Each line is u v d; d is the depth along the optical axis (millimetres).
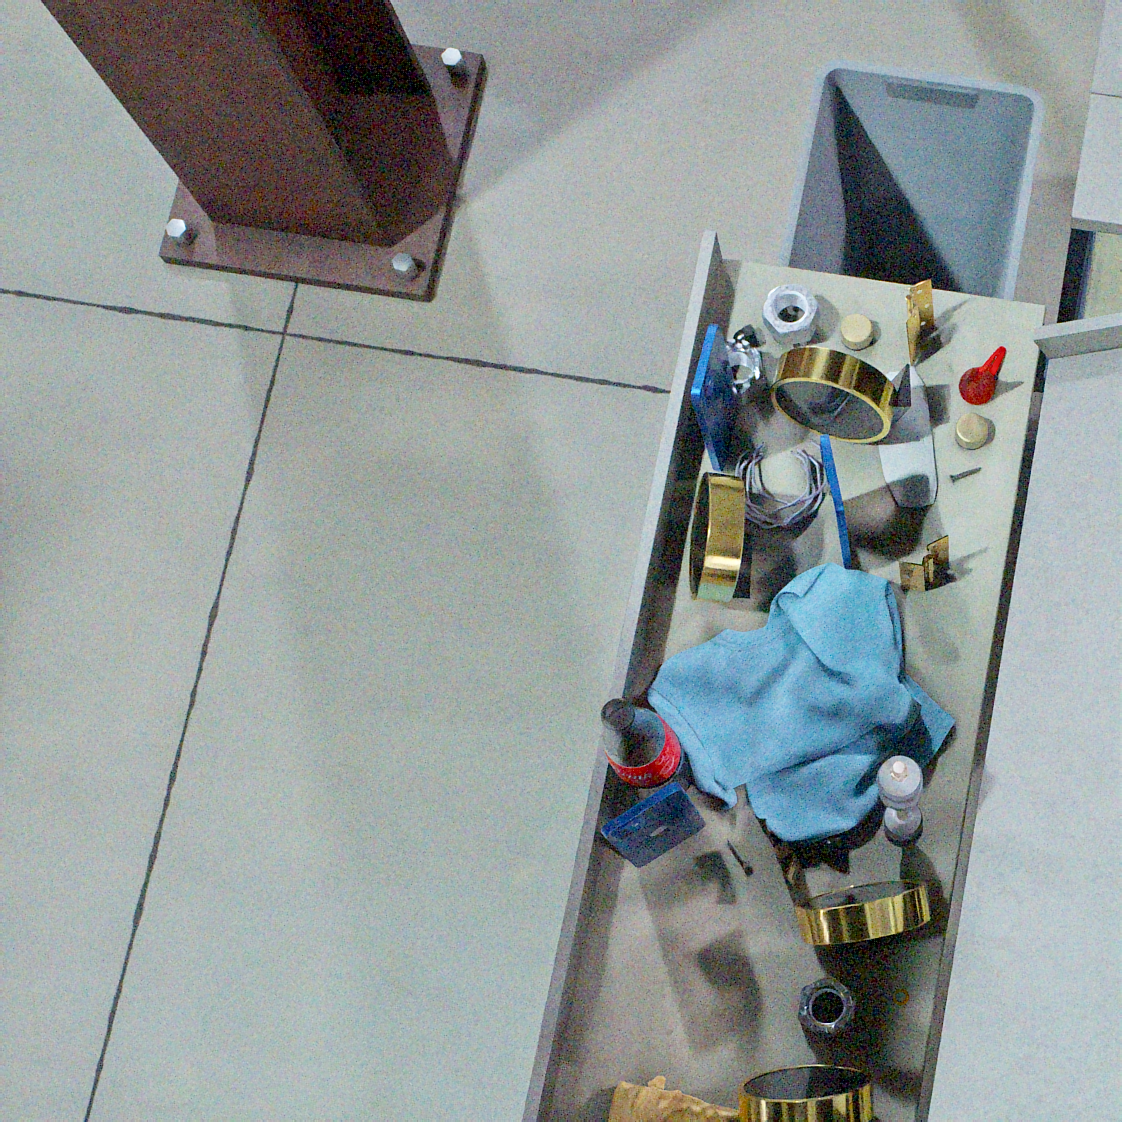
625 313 2069
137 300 2071
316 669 1983
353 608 1998
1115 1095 1098
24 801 1953
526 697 1978
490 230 2090
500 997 1912
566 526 2017
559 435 2039
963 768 1346
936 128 1774
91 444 2036
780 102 2123
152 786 1957
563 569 2007
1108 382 1245
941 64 2134
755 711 1338
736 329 1416
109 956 1919
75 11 1678
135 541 2013
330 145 1853
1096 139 1119
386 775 1960
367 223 2010
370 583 2003
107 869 1938
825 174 1774
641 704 1355
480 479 2028
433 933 1925
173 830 1947
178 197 2075
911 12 2148
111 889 1934
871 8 2149
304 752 1965
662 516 1356
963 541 1381
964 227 1934
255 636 1991
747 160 2108
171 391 2049
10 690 1978
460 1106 1889
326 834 1946
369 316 2068
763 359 1411
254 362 2056
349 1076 1895
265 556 2009
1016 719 1217
